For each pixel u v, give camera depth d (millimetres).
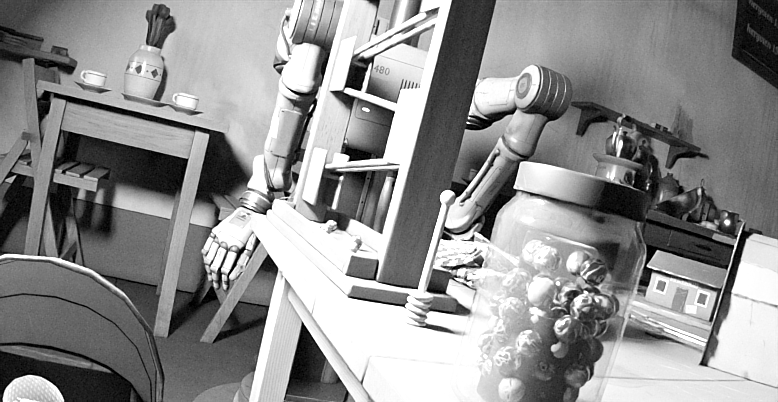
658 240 2541
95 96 1688
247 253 1105
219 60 2409
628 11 3056
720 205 3515
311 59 978
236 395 1413
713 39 3316
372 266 539
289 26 954
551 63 2930
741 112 3486
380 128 1264
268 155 1120
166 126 1835
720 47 3347
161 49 2324
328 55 1252
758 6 3427
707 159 3414
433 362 390
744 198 3602
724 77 3388
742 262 554
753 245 566
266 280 2609
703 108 3347
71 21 2180
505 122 2887
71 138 2141
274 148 1105
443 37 522
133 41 2280
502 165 1154
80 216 2306
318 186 789
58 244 2176
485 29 536
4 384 655
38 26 2134
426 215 542
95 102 1748
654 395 416
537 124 1094
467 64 535
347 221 830
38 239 1729
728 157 3487
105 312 694
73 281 654
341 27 827
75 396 698
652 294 918
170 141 1846
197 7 2346
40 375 681
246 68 2451
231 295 1991
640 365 507
